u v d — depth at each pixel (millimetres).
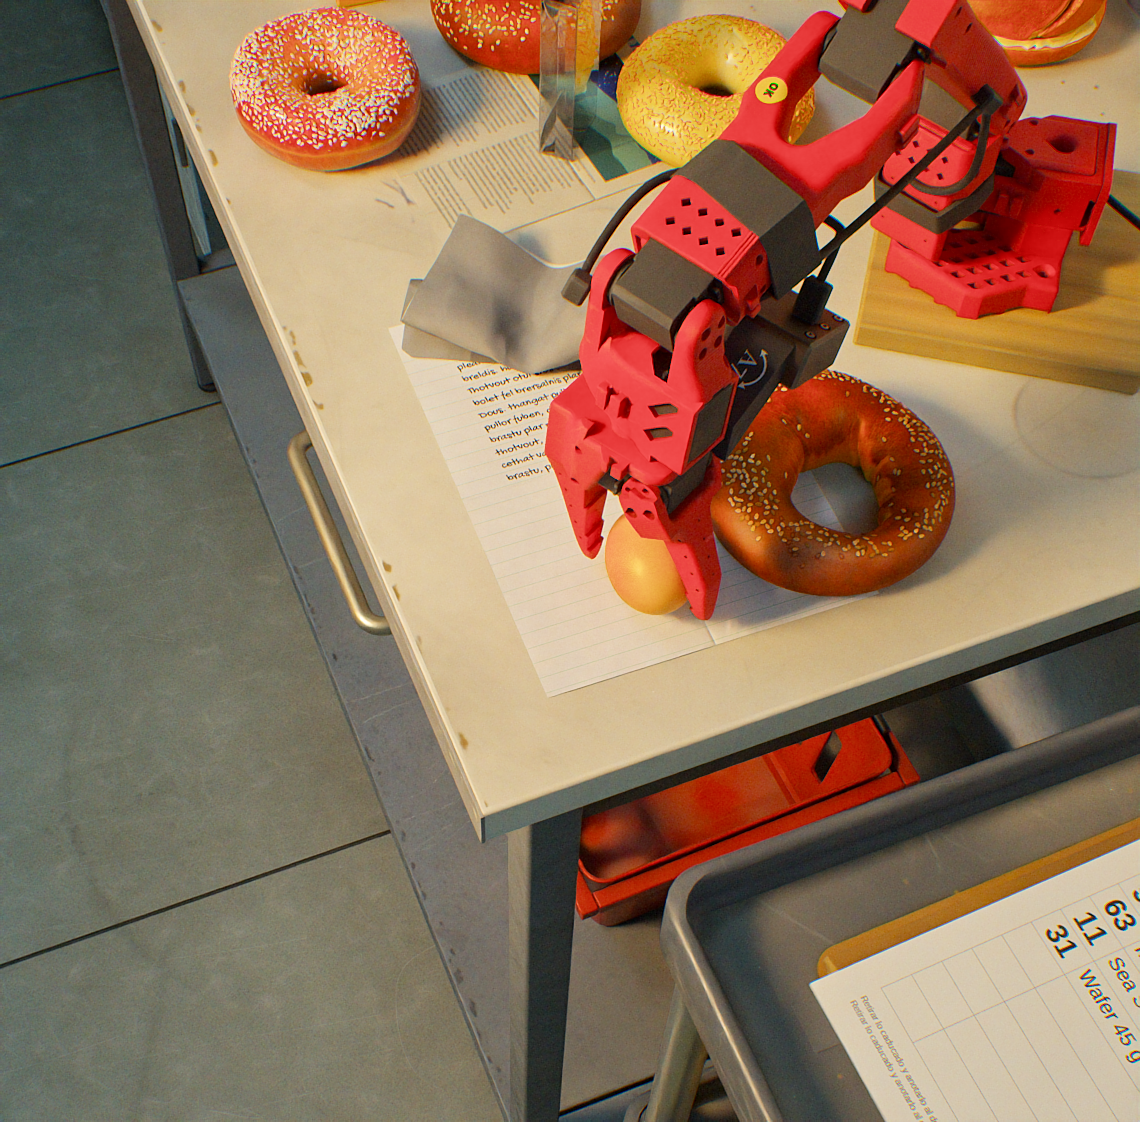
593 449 727
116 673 1842
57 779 1779
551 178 953
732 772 1565
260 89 928
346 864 1733
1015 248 880
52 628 1870
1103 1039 747
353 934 1696
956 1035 747
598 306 687
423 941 1692
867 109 982
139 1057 1634
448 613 813
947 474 822
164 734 1806
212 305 1847
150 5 1024
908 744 1586
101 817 1758
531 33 966
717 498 814
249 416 1773
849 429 832
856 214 941
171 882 1723
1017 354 872
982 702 1592
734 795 1554
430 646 804
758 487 807
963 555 830
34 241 2150
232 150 964
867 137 678
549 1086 1231
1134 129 974
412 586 821
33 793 1771
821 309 736
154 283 2116
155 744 1800
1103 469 856
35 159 2221
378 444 862
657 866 1349
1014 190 849
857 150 677
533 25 965
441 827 1543
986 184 831
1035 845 798
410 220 938
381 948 1688
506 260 907
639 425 710
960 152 797
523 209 942
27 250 2143
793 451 823
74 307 2097
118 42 1593
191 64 999
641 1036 1448
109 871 1728
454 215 939
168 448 1991
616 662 799
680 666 799
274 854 1738
